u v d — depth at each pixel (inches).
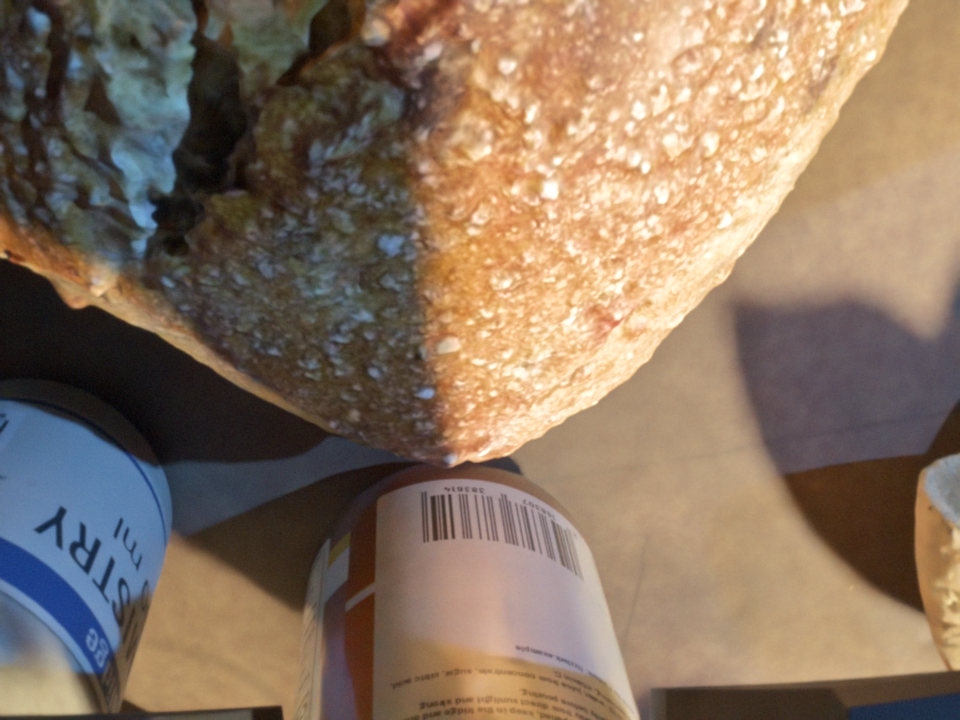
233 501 10.55
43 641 7.07
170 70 5.50
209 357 7.35
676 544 11.00
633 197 6.17
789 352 10.33
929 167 9.76
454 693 7.05
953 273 10.15
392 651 7.62
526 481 10.01
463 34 5.18
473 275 6.28
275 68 5.36
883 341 10.35
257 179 5.67
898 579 11.35
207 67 5.57
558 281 6.46
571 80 5.54
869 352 10.38
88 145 5.87
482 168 5.78
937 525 9.40
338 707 7.40
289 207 5.81
